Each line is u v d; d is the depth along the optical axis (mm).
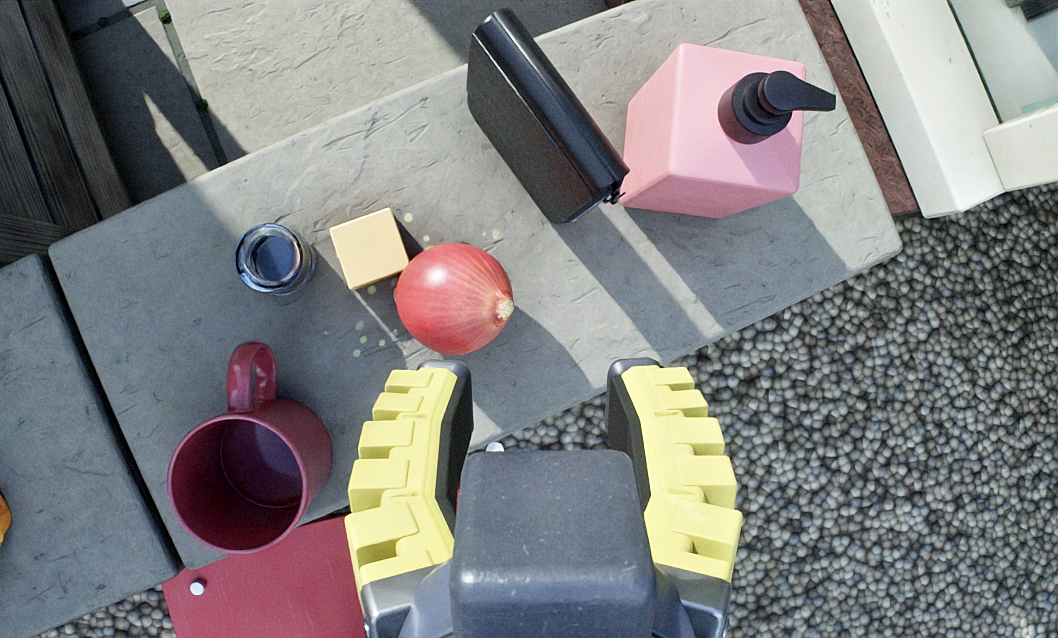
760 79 371
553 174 413
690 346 534
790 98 352
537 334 523
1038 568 1053
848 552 1023
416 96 517
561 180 407
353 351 512
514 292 522
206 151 1042
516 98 380
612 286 528
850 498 1024
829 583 1020
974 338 1045
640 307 530
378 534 133
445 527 137
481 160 521
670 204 495
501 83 385
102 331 495
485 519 87
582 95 528
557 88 366
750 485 1010
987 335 1047
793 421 1017
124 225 497
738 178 407
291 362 508
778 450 1014
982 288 1047
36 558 490
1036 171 496
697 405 170
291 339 508
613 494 91
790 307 1018
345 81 1062
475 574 79
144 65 1034
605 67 530
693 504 139
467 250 463
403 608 116
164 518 499
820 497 1020
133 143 1032
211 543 408
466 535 85
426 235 517
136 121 1032
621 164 371
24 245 564
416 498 143
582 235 527
